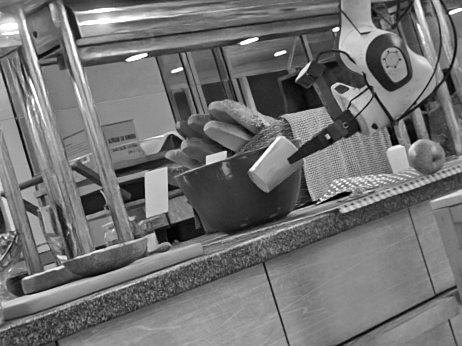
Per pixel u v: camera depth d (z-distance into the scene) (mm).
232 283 1767
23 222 2097
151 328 1627
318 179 2892
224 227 2317
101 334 1560
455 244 1901
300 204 2895
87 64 2232
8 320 1540
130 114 7877
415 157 2270
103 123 7677
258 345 1773
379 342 1911
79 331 1485
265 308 1806
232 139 2914
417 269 2128
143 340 1610
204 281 1666
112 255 1662
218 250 1742
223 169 2248
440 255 2194
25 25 2007
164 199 2583
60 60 2202
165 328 1645
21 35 2002
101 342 1556
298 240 1840
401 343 1954
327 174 2935
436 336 2095
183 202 5349
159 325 1639
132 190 4780
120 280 1612
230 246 1755
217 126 2874
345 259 1982
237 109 2853
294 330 1841
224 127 2885
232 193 2259
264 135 2885
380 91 2179
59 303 1527
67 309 1477
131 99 7921
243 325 1761
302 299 1875
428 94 2212
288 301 1849
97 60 2221
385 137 3168
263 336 1786
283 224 2001
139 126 7909
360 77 6097
